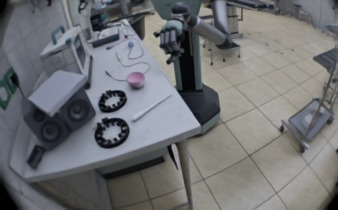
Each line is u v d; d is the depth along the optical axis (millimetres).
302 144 1127
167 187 1184
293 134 1229
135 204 1087
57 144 441
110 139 450
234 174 1183
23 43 564
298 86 1827
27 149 431
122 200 1116
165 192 1153
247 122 1555
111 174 1234
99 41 1027
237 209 956
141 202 1103
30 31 642
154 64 734
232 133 1489
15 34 481
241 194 1042
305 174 993
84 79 397
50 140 418
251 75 2119
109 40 1046
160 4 955
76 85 376
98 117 524
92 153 417
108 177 1246
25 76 565
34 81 650
